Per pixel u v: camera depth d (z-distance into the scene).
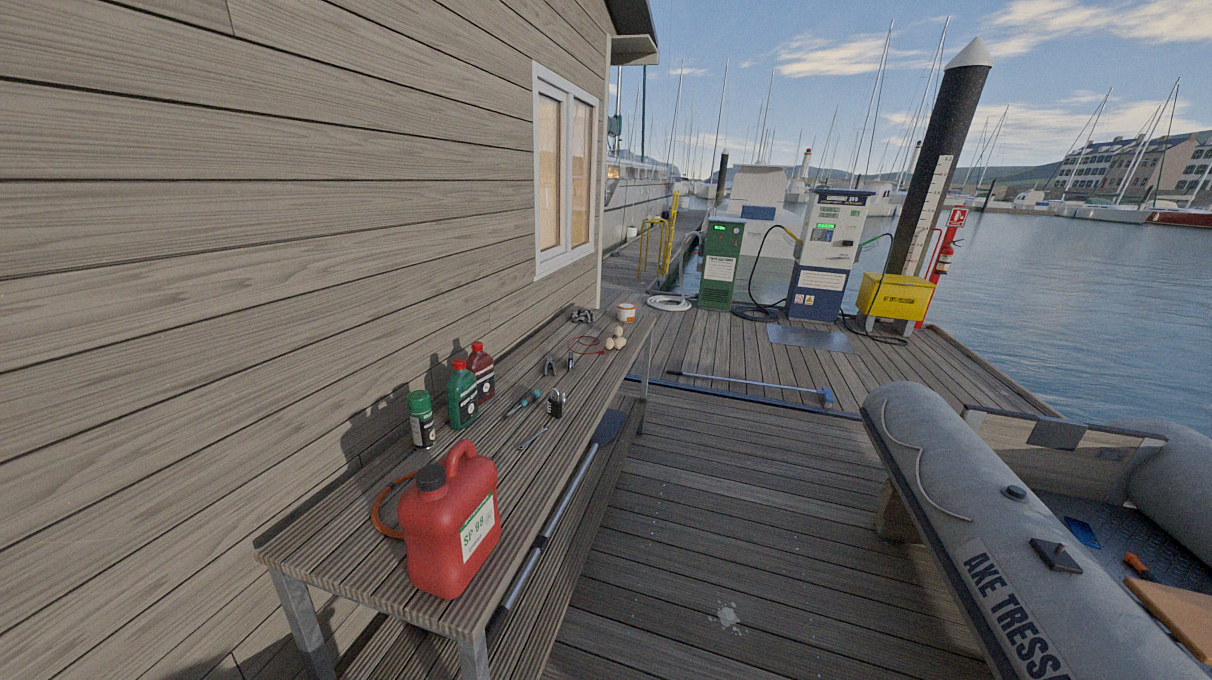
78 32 0.592
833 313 5.134
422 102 1.239
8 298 0.568
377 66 1.072
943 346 4.696
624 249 9.856
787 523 2.152
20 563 0.614
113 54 0.627
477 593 0.833
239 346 0.858
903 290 4.747
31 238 0.580
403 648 1.275
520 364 1.823
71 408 0.641
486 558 0.909
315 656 1.041
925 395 2.047
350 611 1.271
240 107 0.795
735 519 2.162
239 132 0.800
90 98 0.612
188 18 0.703
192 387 0.789
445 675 1.212
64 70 0.585
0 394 0.574
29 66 0.556
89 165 0.621
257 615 0.984
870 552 2.005
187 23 0.710
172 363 0.754
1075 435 1.866
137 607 0.758
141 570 0.756
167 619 0.806
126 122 0.652
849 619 1.690
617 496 2.278
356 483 1.103
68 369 0.632
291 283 0.941
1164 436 1.787
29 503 0.615
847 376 3.843
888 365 4.125
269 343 0.915
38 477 0.619
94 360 0.658
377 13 1.050
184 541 0.814
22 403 0.594
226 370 0.841
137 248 0.686
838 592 1.800
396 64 1.128
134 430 0.717
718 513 2.205
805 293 5.145
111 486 0.700
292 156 0.902
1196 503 1.610
